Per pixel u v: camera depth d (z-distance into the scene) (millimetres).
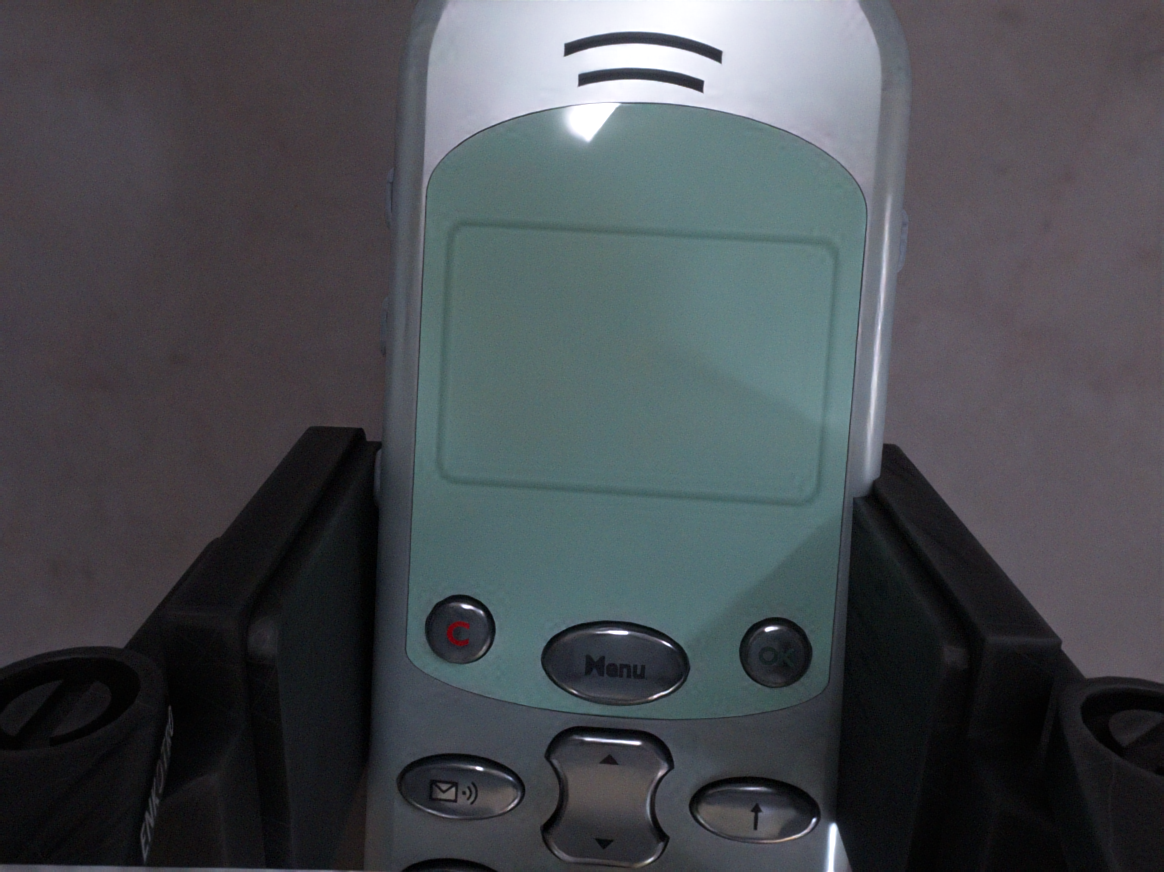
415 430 90
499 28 87
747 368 88
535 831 93
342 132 112
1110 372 109
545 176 88
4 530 117
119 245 114
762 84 86
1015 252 109
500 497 90
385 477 92
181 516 116
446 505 91
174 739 64
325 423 114
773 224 87
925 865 72
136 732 56
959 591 70
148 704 59
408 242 89
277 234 113
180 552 116
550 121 87
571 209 88
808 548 89
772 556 89
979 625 66
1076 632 112
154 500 116
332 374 114
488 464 90
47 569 117
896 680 75
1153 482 110
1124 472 110
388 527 92
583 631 90
